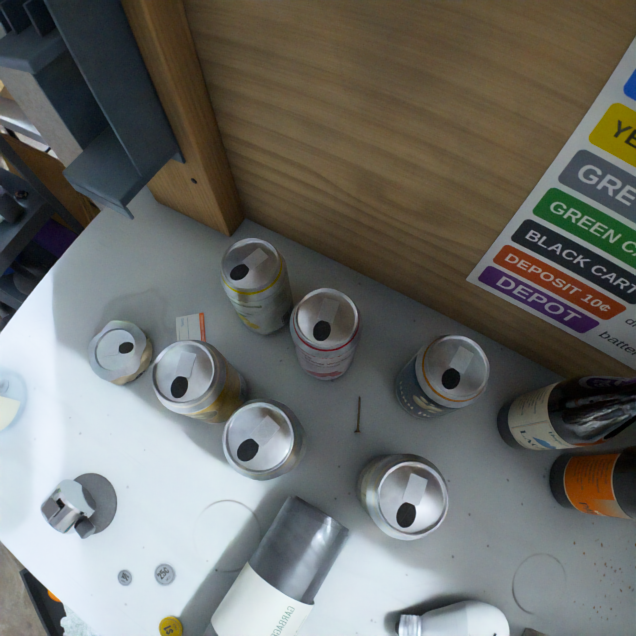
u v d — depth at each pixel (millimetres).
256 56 253
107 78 237
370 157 288
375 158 286
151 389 409
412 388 328
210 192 400
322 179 343
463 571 338
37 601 990
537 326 359
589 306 292
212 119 336
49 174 1250
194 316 442
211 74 290
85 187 328
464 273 353
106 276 465
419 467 268
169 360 300
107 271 468
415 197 301
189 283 460
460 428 392
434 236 330
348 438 390
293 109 284
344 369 382
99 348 403
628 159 176
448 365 297
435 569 340
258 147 349
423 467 269
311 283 459
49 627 958
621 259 234
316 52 227
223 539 352
